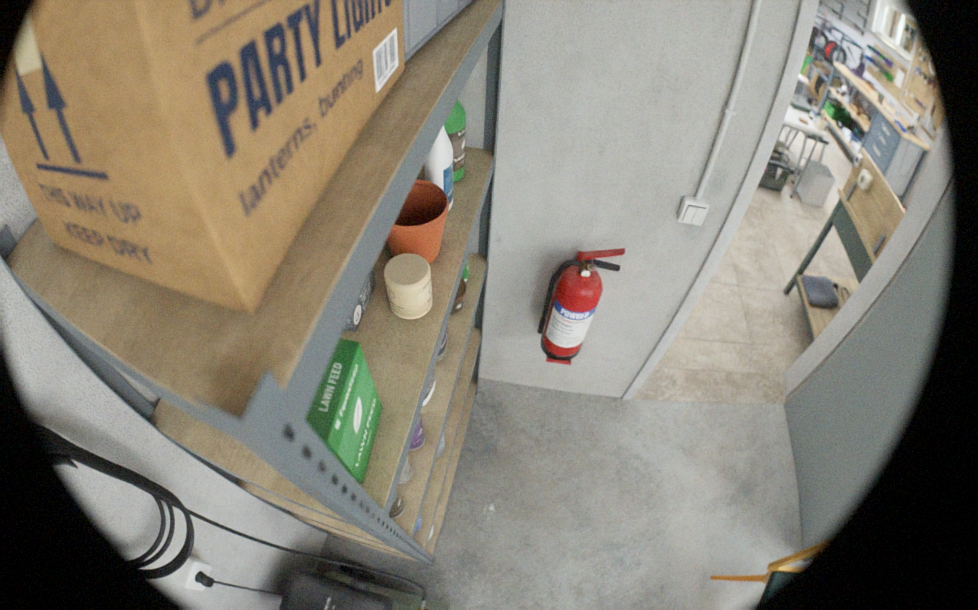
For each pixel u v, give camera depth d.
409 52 0.550
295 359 0.243
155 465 0.543
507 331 1.734
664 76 0.948
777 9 0.745
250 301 0.259
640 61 0.941
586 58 0.972
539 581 1.275
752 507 1.385
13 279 0.281
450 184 0.907
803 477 1.378
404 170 0.403
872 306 1.267
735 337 2.154
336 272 0.296
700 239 1.234
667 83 0.958
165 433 0.525
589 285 1.271
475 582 1.279
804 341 2.075
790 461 1.521
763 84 0.878
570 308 1.302
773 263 2.578
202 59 0.181
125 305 0.257
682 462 1.642
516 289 1.553
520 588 1.253
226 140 0.216
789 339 2.101
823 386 1.471
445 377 1.062
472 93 1.100
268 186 0.270
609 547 1.370
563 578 1.278
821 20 4.829
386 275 0.698
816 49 4.490
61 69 0.151
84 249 0.276
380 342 0.706
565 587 1.244
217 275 0.241
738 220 1.140
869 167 1.550
